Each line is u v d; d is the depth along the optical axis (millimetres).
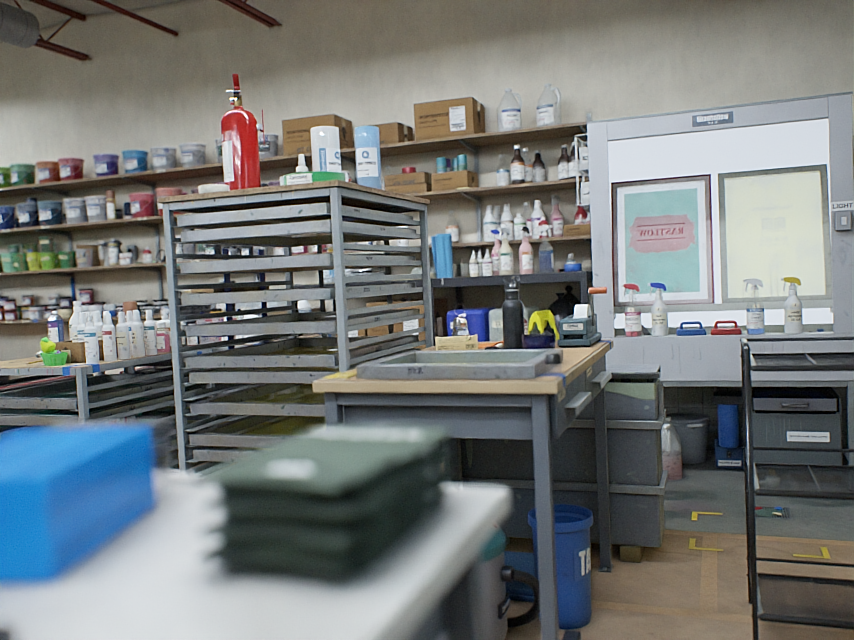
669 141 4810
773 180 4581
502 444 3345
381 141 5370
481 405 2115
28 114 6851
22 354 7046
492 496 984
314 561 723
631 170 4898
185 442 2805
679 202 4753
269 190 2605
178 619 662
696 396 5082
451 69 5515
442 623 973
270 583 732
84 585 750
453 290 5611
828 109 3903
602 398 3074
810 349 3997
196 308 3962
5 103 6933
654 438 3127
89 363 3111
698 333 4207
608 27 5133
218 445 2765
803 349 4008
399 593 694
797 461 4169
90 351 3108
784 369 2334
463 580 969
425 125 5243
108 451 884
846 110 3875
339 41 5796
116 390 3297
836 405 4094
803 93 4766
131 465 942
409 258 3244
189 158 5964
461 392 2101
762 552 3207
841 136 3890
